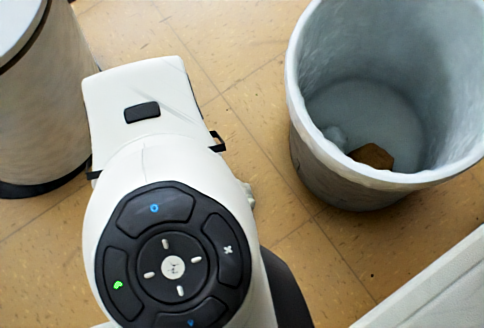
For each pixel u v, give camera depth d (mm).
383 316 799
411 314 801
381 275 1547
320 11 1241
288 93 1197
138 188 365
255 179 1589
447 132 1458
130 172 381
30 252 1547
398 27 1399
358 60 1531
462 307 802
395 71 1548
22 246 1549
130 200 361
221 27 1665
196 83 1635
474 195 1588
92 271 358
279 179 1590
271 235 1563
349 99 1619
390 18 1372
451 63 1386
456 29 1307
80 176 1584
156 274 355
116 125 487
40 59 1113
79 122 1408
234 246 357
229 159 1598
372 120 1610
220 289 356
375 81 1611
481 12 1230
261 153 1602
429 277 809
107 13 1668
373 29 1411
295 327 412
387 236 1566
